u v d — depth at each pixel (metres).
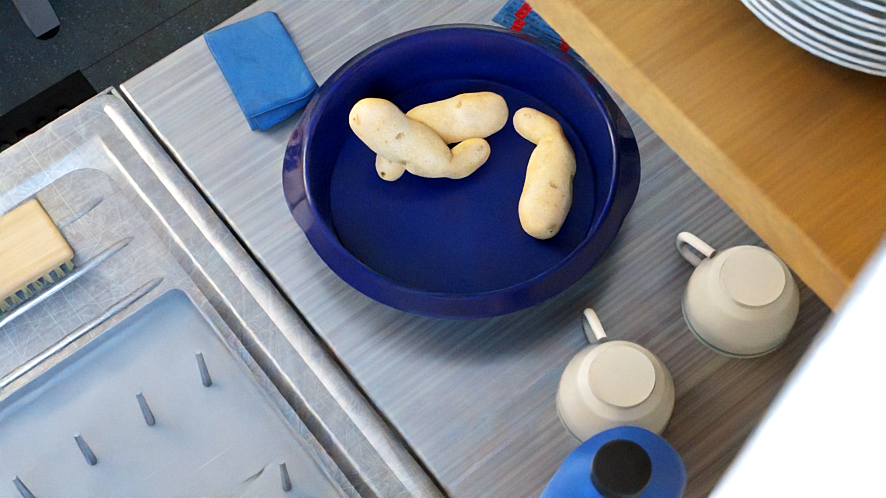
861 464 0.227
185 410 0.990
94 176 1.077
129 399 0.994
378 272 1.030
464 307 0.961
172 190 1.064
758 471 0.273
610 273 1.034
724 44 0.532
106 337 1.005
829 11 0.483
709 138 0.515
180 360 1.006
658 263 1.037
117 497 0.963
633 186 1.008
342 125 1.064
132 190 1.067
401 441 0.997
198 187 1.073
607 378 0.937
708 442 0.977
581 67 1.048
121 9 2.240
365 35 1.126
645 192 1.063
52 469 0.972
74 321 1.025
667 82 0.525
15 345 1.018
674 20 0.537
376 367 1.003
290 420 0.991
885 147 0.512
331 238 0.978
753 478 0.279
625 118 1.035
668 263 1.037
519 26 1.123
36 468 0.972
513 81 1.091
